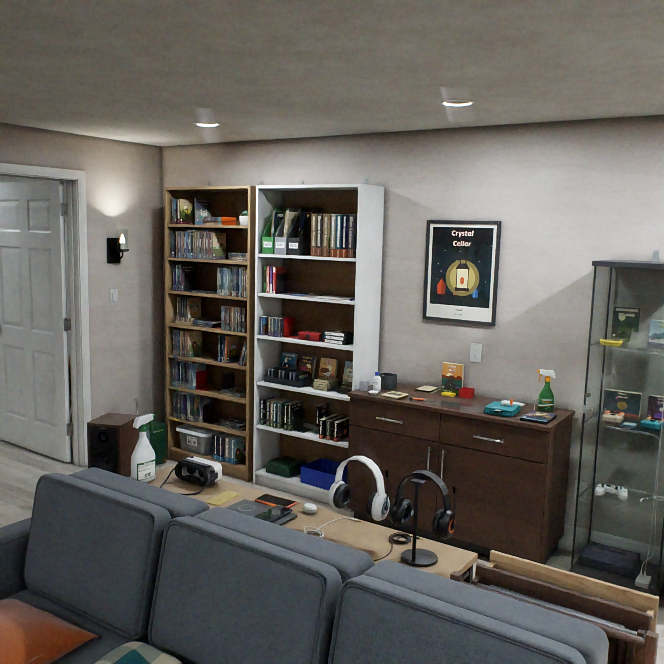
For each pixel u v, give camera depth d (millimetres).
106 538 2350
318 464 4856
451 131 4162
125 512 2330
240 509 2584
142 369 5561
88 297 5077
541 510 3625
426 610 1746
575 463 3956
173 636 2140
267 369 4898
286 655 1922
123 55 2596
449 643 1680
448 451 3886
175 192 5169
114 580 2306
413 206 4349
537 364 4019
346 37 2279
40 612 2286
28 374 5410
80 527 2408
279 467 4815
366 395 4142
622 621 1878
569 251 3855
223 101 3479
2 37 2389
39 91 3343
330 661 1874
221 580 2064
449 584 1929
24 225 5241
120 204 5227
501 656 1613
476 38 2251
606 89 2966
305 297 4510
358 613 1823
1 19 2178
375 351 4535
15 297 5412
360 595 1839
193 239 5034
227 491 2782
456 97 3223
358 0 1912
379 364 4601
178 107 3686
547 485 3644
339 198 4606
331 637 1944
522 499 3676
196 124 4239
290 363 4919
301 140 4760
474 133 4085
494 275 4086
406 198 4370
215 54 2545
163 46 2452
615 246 3721
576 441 3940
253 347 4856
